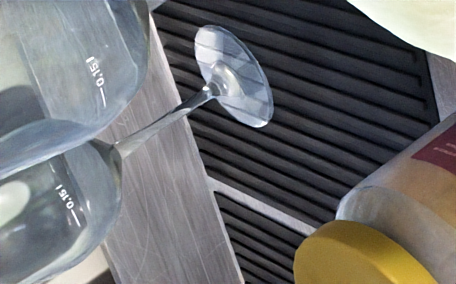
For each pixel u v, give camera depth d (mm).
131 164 820
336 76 639
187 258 876
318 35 636
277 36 664
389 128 630
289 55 668
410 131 617
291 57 665
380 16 335
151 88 810
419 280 424
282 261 831
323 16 622
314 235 459
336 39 619
